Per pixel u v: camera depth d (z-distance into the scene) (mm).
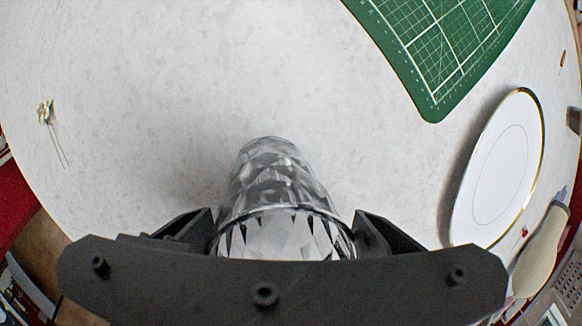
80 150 157
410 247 87
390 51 160
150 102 155
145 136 165
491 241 280
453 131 201
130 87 147
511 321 1020
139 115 158
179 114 163
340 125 184
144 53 138
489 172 225
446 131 199
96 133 155
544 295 845
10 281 995
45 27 88
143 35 132
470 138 207
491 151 211
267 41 151
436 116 188
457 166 220
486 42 159
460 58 166
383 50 159
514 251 379
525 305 996
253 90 165
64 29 102
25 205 524
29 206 552
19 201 486
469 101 189
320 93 172
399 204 227
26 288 1019
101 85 140
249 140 180
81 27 110
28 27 72
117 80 142
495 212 263
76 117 144
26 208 526
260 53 154
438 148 206
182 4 128
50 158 151
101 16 113
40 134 137
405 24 151
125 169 174
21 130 124
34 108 123
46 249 1073
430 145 203
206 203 198
